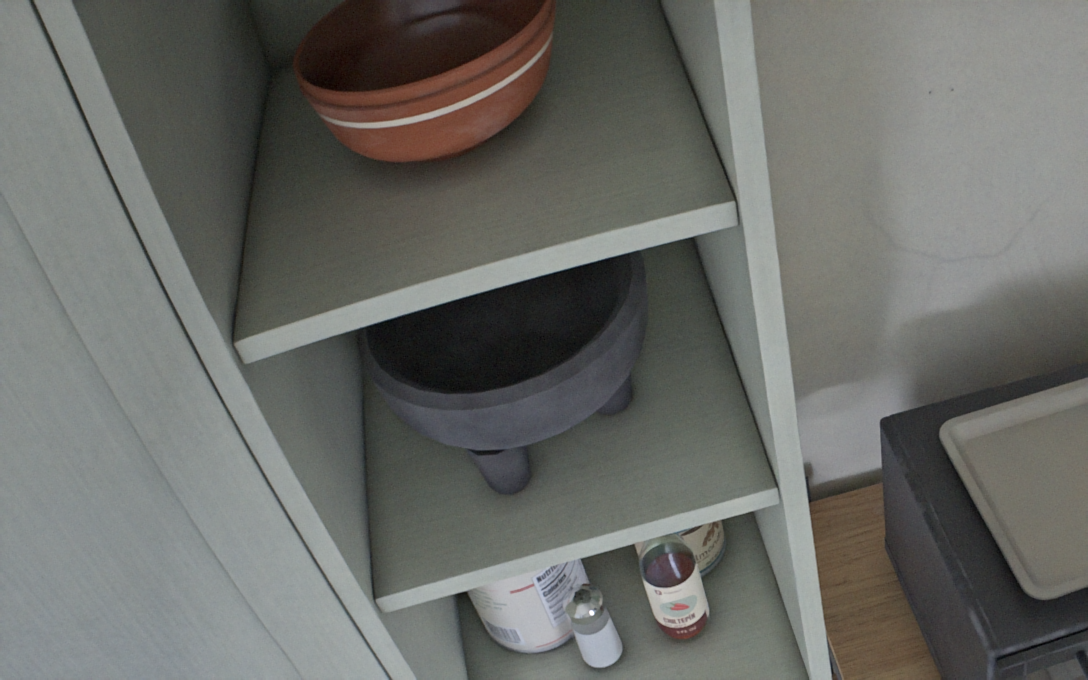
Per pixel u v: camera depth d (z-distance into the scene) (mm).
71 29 418
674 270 973
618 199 649
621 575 1102
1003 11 983
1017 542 1045
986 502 1055
